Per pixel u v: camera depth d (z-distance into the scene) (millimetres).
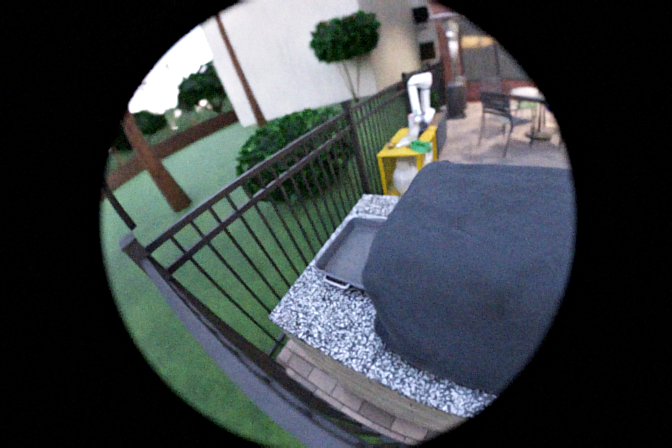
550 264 263
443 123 3332
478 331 336
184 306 415
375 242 430
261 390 250
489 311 306
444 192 499
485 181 490
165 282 506
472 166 562
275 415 222
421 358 406
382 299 414
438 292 347
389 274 392
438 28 4435
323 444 186
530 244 307
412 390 423
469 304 322
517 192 423
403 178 2260
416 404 444
